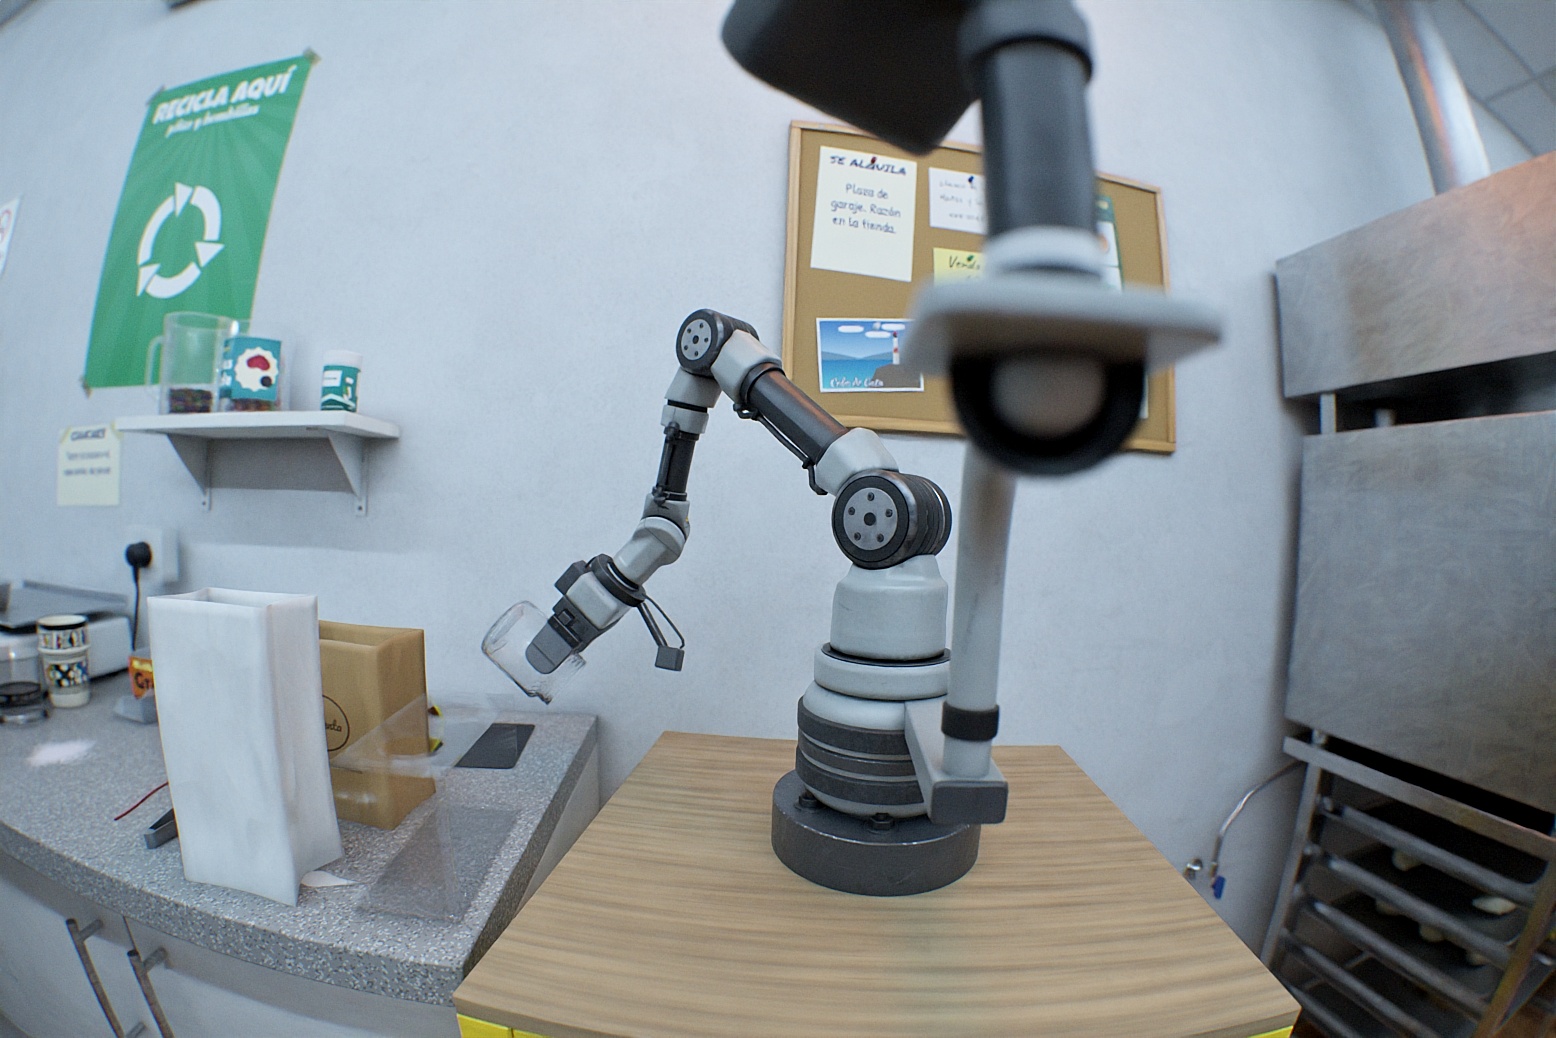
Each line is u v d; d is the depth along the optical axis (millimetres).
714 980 335
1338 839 1059
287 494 815
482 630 856
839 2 152
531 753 709
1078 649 959
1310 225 1010
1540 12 605
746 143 882
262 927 316
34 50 647
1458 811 569
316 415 677
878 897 432
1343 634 836
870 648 476
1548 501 482
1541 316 468
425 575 845
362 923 352
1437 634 657
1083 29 121
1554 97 859
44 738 446
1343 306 827
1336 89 1028
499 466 854
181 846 337
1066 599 955
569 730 799
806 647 909
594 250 861
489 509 854
